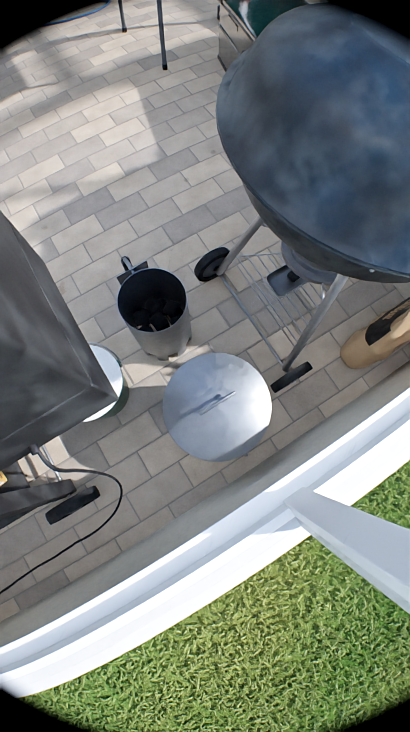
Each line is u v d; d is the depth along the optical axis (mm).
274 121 405
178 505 1057
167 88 1470
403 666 932
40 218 1286
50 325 392
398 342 974
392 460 662
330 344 1192
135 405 1126
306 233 444
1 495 639
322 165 390
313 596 1001
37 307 378
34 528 1027
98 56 1533
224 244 1274
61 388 382
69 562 1007
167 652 939
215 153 1377
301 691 921
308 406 1140
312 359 1178
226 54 1424
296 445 983
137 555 826
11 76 1504
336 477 606
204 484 1074
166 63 1474
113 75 1492
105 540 1026
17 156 1362
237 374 850
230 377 844
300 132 386
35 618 733
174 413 829
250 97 429
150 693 907
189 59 1528
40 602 925
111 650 568
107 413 971
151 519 1045
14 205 1300
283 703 917
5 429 390
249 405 830
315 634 967
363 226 414
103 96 1453
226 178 1346
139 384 1143
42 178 1333
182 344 1079
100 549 1020
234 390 832
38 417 425
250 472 1029
